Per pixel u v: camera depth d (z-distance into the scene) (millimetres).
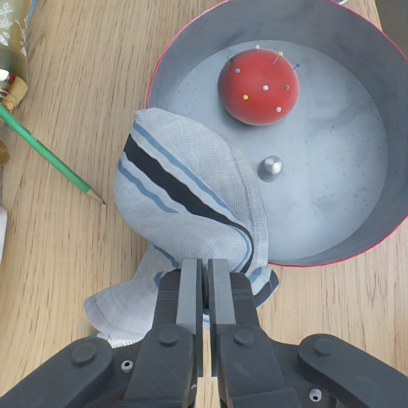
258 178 260
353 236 244
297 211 255
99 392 58
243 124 274
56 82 269
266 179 257
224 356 66
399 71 251
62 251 222
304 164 269
